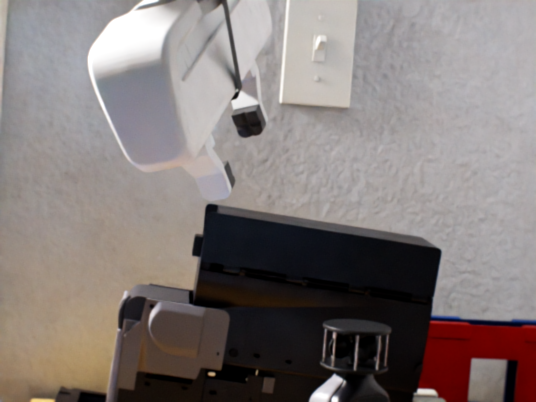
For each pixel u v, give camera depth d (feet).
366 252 3.353
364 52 4.131
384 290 3.611
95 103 4.040
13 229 4.041
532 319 4.277
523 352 3.765
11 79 4.001
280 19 4.089
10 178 4.027
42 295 4.070
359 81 4.137
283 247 3.338
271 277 3.349
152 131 2.241
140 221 4.089
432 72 4.164
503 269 4.249
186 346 3.322
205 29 2.445
